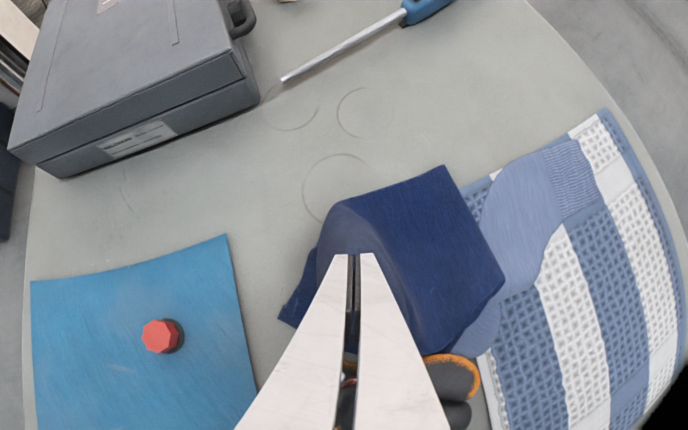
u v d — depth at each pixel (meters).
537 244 0.162
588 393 0.067
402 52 0.321
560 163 0.181
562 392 0.084
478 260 0.168
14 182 1.524
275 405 0.058
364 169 0.273
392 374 0.058
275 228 0.276
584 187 0.159
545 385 0.097
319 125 0.318
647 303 0.072
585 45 0.730
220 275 0.262
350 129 0.301
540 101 0.221
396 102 0.294
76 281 0.311
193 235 0.304
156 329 0.229
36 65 0.428
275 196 0.294
